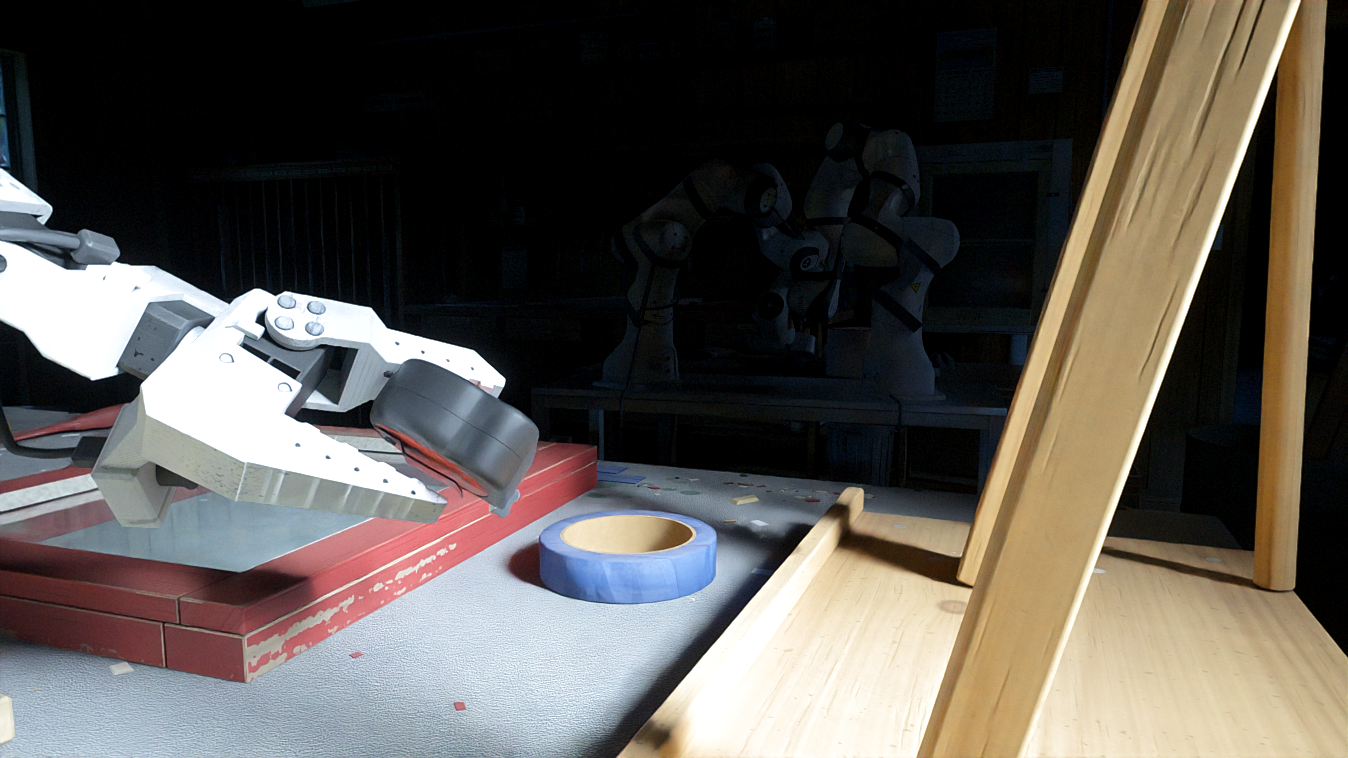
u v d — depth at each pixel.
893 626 0.407
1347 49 6.650
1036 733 0.313
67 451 0.354
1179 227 0.177
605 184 5.226
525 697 0.377
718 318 4.074
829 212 2.247
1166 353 0.181
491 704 0.371
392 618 0.462
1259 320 9.944
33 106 4.667
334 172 4.913
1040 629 0.196
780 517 0.652
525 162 5.137
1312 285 9.722
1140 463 4.341
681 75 4.975
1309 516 2.079
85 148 4.950
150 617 0.401
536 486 0.638
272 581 0.415
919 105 4.526
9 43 4.543
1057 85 4.280
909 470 4.605
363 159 4.806
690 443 5.219
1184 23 0.172
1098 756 0.298
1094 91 4.226
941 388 2.081
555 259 5.253
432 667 0.405
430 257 5.143
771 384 2.148
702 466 4.845
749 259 4.852
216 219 5.343
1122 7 4.143
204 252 5.343
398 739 0.343
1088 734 0.313
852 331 2.399
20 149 4.725
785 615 0.412
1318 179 9.589
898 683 0.351
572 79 5.210
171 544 0.585
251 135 5.944
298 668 0.404
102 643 0.414
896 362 1.925
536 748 0.337
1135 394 0.183
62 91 4.818
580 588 0.486
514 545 0.585
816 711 0.328
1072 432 0.188
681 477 0.777
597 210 5.157
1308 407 1.988
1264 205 9.799
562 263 5.283
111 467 0.332
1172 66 0.174
